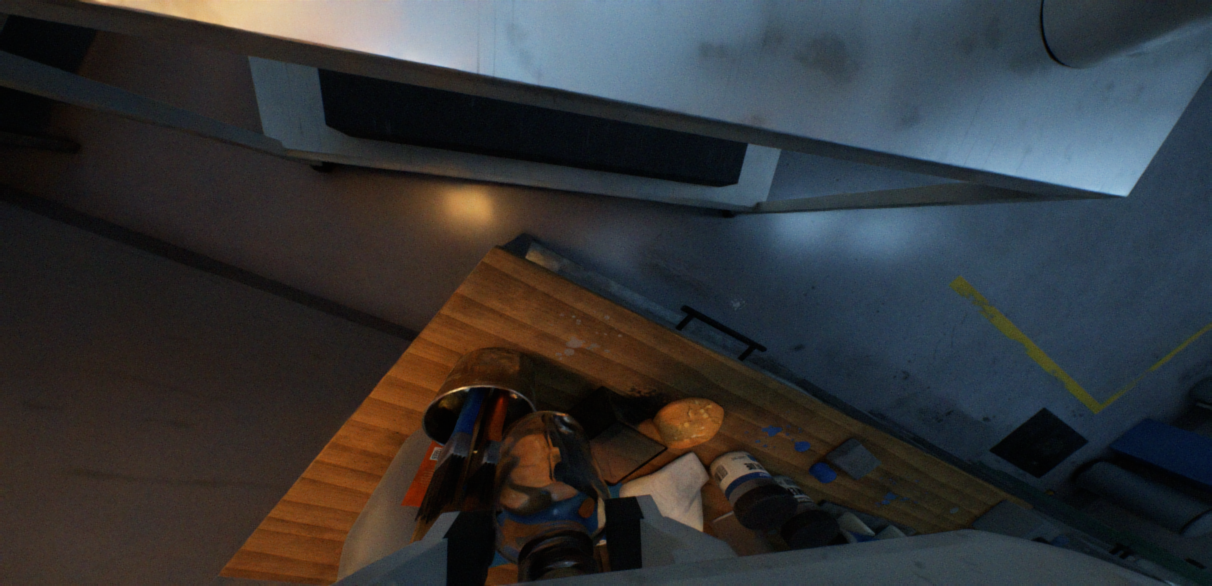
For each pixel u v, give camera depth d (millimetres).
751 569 63
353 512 393
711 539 83
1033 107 337
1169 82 359
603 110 287
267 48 229
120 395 527
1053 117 347
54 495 392
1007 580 59
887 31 281
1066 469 2676
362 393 788
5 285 601
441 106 716
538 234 1156
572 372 381
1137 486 2472
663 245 1264
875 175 1333
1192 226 1849
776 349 1575
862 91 296
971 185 529
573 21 236
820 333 1593
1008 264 1672
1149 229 1786
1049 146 359
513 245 521
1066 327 1966
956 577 60
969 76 311
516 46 235
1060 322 1936
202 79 846
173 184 911
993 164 354
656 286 1323
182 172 905
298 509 376
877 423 1081
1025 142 351
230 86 861
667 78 261
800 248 1391
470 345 344
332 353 867
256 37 212
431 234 1088
